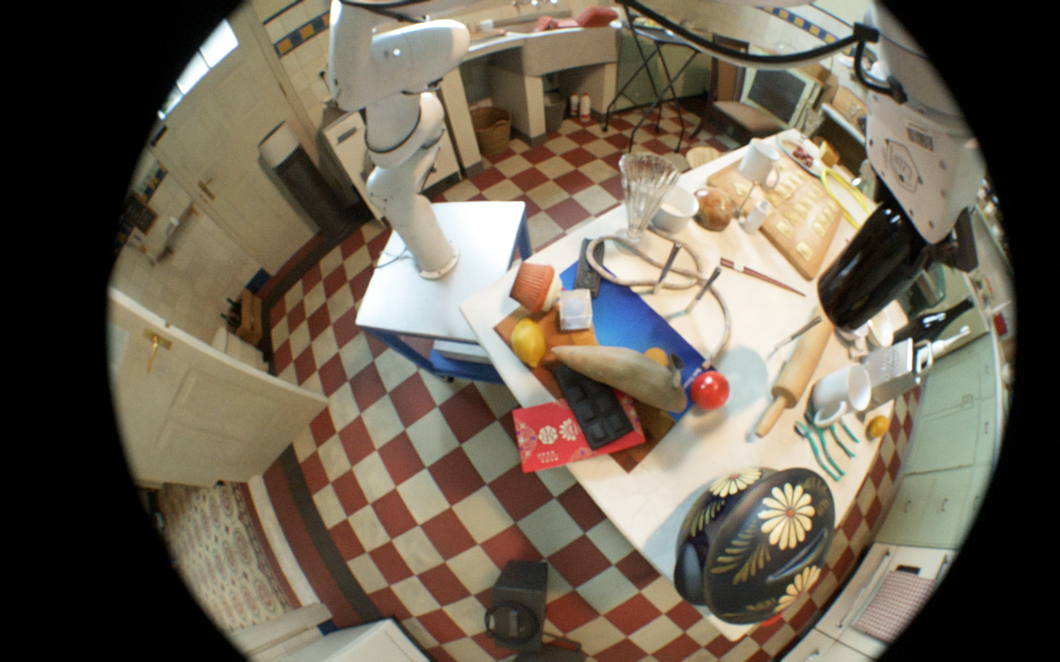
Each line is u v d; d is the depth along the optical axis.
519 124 1.776
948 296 0.721
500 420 1.197
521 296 0.422
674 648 0.715
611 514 0.355
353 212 1.706
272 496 0.959
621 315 0.467
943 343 0.219
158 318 0.243
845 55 0.710
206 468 0.561
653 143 1.908
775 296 0.478
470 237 0.728
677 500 0.357
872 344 0.429
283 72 0.625
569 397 0.408
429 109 0.365
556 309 0.473
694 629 0.755
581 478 0.377
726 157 0.645
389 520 1.005
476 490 1.082
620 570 0.933
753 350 0.438
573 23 1.216
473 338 0.623
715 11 1.312
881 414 0.364
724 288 0.484
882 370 0.314
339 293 1.464
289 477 1.028
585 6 1.365
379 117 0.278
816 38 0.808
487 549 0.979
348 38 0.103
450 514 1.036
